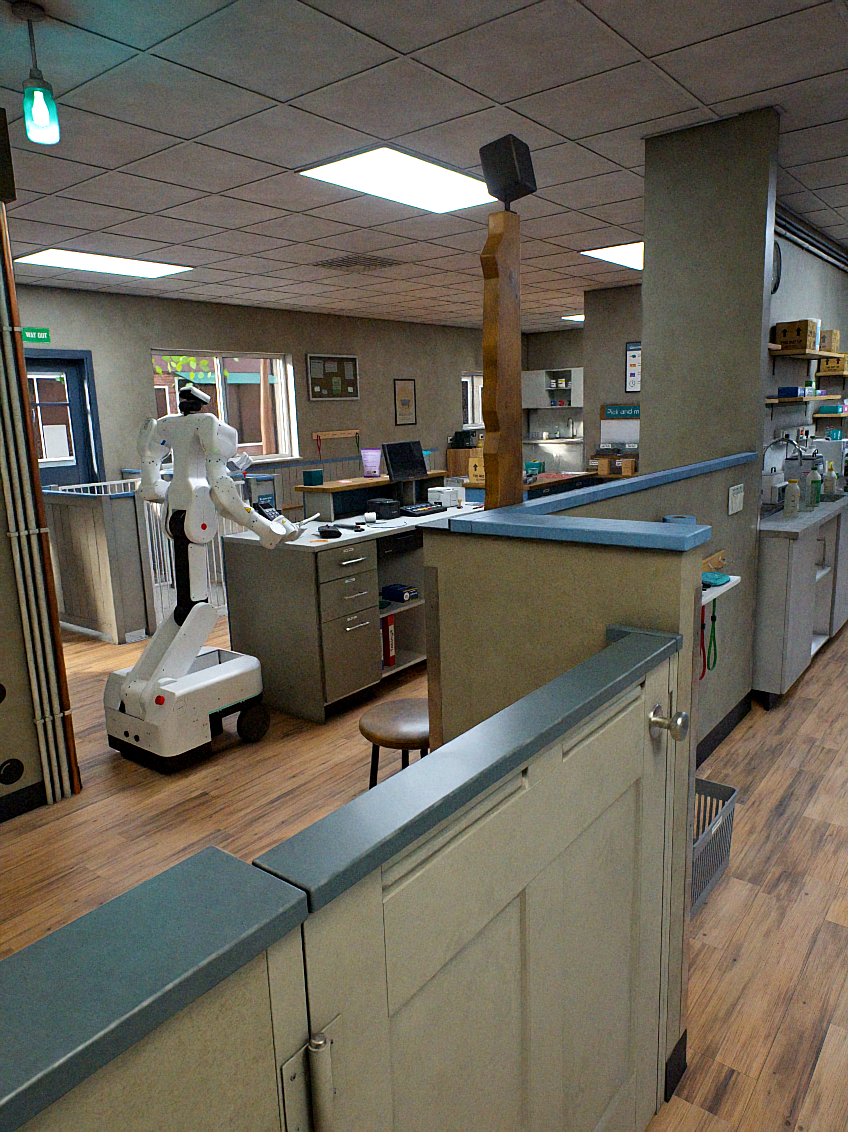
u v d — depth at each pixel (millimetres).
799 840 2711
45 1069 545
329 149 3594
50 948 669
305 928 757
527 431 13683
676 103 3184
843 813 2875
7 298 2870
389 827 843
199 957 651
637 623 1565
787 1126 1654
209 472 3274
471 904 998
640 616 1559
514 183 1841
